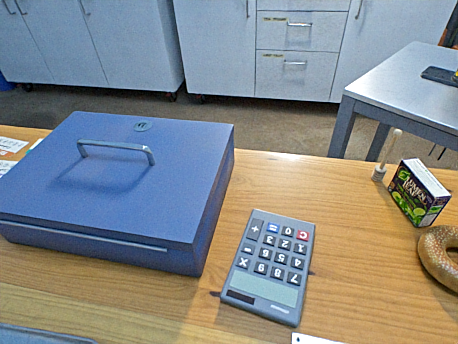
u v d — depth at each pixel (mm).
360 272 400
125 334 356
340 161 567
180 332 355
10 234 435
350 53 1663
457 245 403
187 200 387
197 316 367
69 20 1886
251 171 558
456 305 364
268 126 1959
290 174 547
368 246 429
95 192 405
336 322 355
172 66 2010
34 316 377
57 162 458
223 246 440
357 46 1630
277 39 1695
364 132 1863
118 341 351
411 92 718
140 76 2070
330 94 1866
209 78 1965
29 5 1872
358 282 390
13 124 2126
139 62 1993
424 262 389
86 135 509
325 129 1906
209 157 449
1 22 2002
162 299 385
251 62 1825
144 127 515
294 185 526
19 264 433
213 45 1800
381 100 697
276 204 495
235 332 352
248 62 1829
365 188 513
